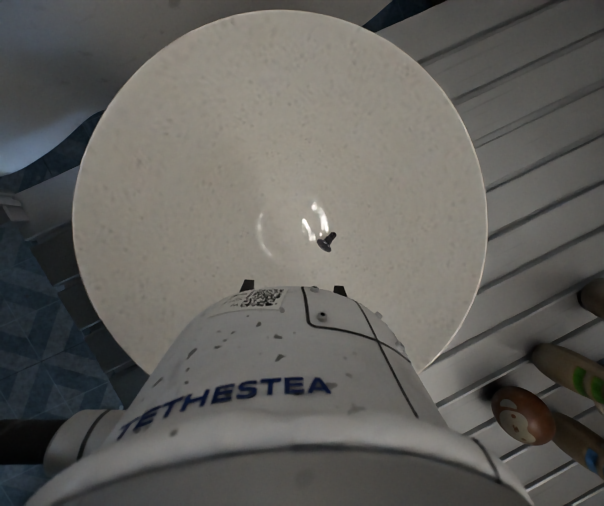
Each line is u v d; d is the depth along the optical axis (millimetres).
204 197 227
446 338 175
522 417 271
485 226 172
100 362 282
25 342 1040
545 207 326
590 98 309
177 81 165
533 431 264
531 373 326
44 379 1055
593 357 332
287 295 67
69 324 1049
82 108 252
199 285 217
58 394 1063
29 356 1044
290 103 205
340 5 238
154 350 169
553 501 342
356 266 260
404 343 193
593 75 307
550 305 322
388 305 219
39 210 267
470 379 320
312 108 209
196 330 59
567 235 318
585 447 281
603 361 338
